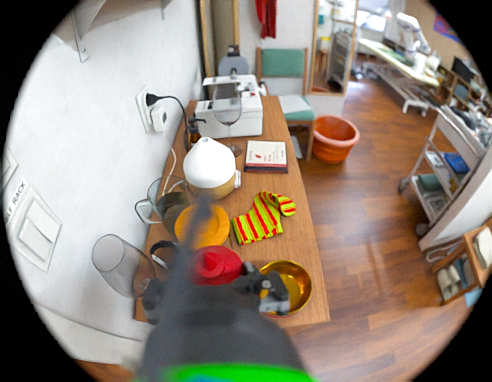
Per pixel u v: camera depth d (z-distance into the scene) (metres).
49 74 0.180
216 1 1.125
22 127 0.149
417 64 2.103
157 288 0.198
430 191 1.326
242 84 0.806
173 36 0.710
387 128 2.302
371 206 1.563
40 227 0.175
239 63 1.026
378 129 2.274
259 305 0.181
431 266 1.169
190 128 0.649
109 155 0.381
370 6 3.641
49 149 0.208
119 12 0.316
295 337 0.990
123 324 0.339
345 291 1.152
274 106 0.916
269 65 1.602
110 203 0.381
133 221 0.475
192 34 1.001
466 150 0.852
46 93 0.184
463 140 0.869
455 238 1.223
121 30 0.350
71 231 0.253
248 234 0.508
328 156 1.783
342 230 1.439
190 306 0.132
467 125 0.867
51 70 0.182
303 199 0.587
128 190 0.461
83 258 0.272
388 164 1.879
